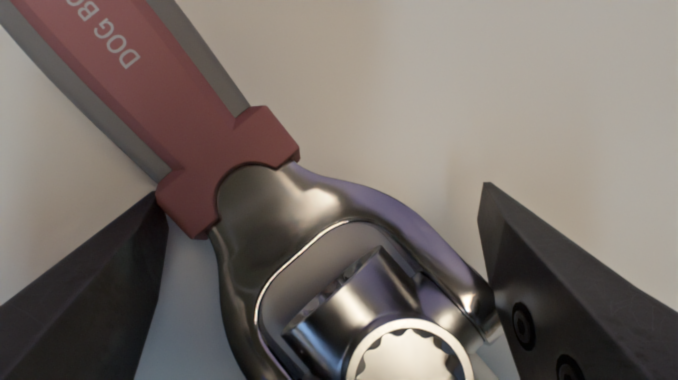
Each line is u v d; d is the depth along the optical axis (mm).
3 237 136
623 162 145
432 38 146
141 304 102
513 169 143
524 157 144
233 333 111
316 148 142
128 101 111
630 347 70
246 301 112
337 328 103
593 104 146
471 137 144
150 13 115
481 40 147
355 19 146
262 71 143
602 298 78
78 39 112
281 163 112
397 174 142
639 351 69
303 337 106
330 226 114
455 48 146
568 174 144
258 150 112
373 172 142
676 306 142
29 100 139
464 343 109
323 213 115
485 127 144
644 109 147
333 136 142
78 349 83
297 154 118
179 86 112
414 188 142
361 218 114
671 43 149
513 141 144
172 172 113
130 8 113
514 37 147
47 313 78
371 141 142
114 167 139
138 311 101
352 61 144
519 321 97
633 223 143
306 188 115
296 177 115
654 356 68
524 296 95
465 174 143
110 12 113
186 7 144
